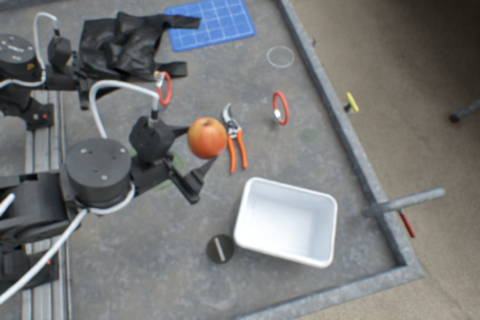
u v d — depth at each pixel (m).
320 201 0.553
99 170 0.245
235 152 0.653
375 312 1.120
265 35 0.815
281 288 0.530
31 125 0.630
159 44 0.799
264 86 0.736
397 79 1.627
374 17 1.850
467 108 1.393
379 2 1.913
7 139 0.669
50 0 0.871
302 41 0.761
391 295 1.146
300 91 0.729
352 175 0.628
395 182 1.356
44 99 0.671
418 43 1.749
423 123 1.499
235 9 0.860
